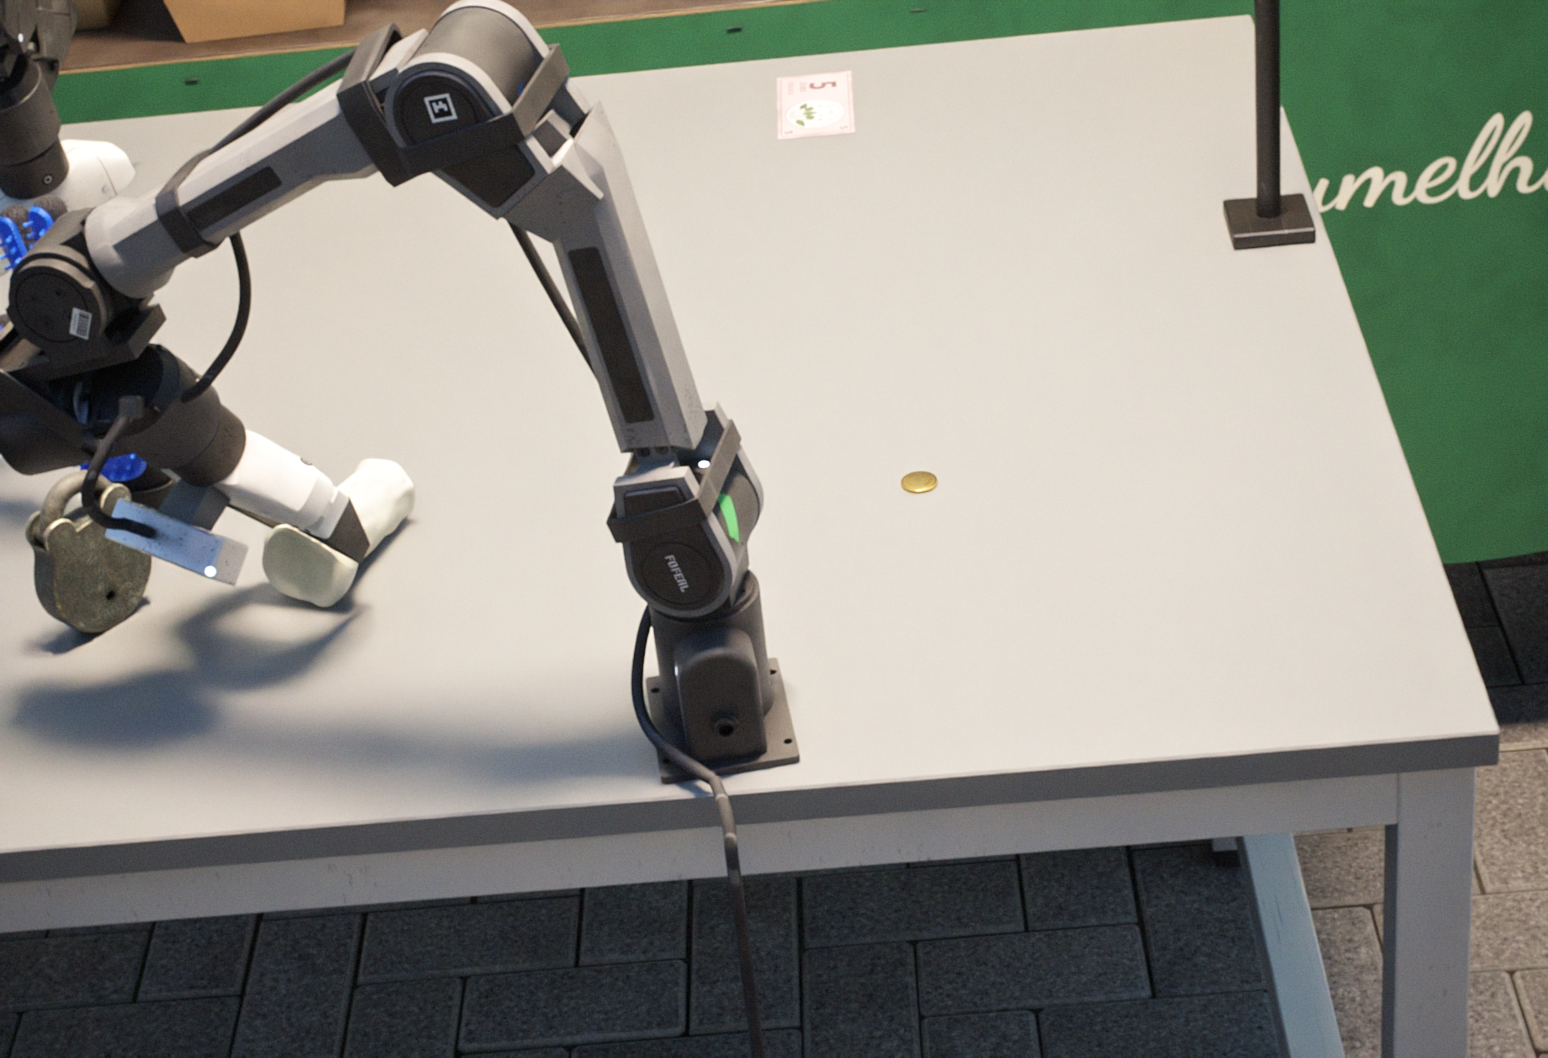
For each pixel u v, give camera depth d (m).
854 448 1.965
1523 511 2.833
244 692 1.796
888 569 1.839
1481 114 2.625
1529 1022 2.689
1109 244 2.172
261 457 1.740
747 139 2.387
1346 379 1.977
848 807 1.670
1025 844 1.696
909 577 1.829
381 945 2.939
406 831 1.679
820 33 2.583
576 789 1.681
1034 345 2.057
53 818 1.708
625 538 1.624
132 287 1.631
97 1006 2.907
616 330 1.576
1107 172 2.272
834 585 1.830
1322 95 2.616
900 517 1.888
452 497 1.964
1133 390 1.992
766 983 2.834
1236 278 2.110
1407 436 2.794
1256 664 1.717
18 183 1.957
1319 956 2.457
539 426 2.032
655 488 1.605
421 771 1.710
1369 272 2.708
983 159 2.313
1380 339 2.745
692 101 2.460
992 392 2.009
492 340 2.143
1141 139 2.315
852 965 2.843
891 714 1.711
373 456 2.020
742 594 1.672
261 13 2.608
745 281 2.181
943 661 1.750
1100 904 2.883
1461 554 2.852
